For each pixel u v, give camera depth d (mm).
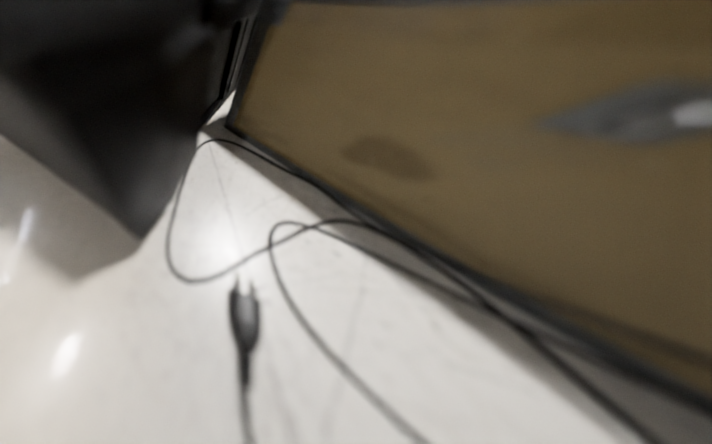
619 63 124
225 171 312
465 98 157
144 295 183
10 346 157
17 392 142
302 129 270
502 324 191
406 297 197
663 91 121
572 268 168
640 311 162
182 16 112
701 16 113
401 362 164
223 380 148
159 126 100
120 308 175
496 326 189
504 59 141
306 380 152
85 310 173
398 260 222
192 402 141
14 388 144
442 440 143
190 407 139
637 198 140
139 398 141
